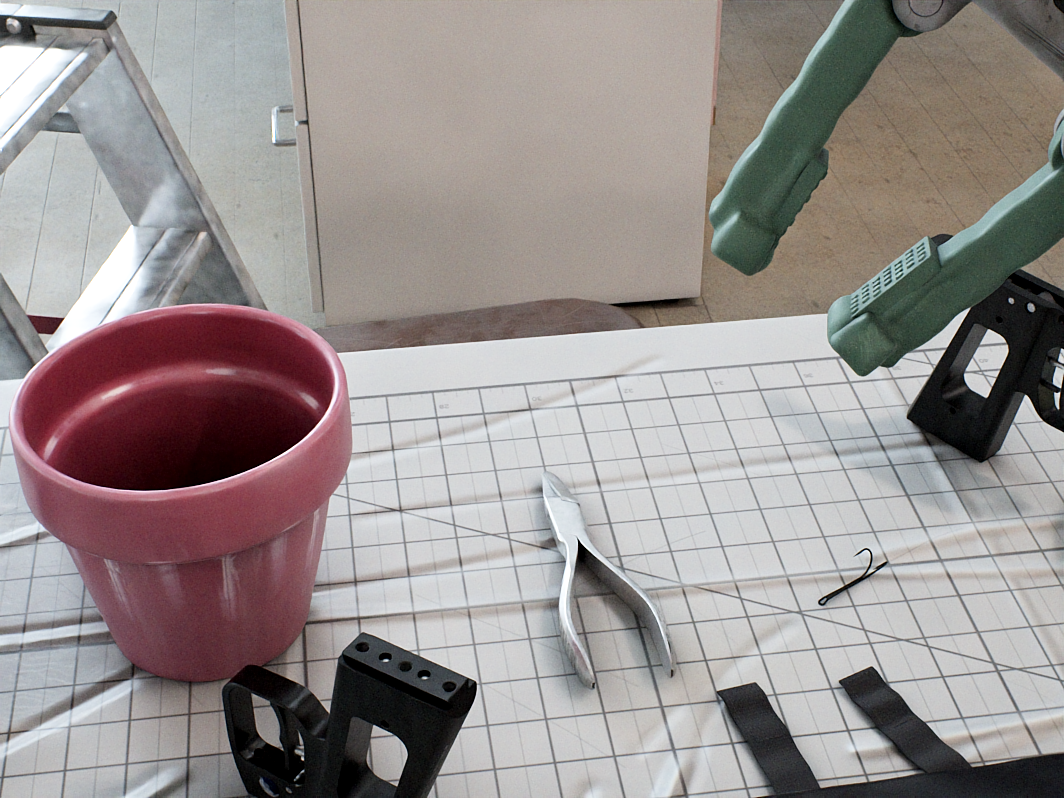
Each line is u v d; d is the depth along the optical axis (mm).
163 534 687
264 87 3475
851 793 673
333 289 2673
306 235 2617
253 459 816
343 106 2505
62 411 770
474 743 740
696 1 2491
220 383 803
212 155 3232
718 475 893
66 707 758
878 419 933
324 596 817
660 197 2664
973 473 893
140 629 746
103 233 2993
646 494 880
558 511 852
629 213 2673
